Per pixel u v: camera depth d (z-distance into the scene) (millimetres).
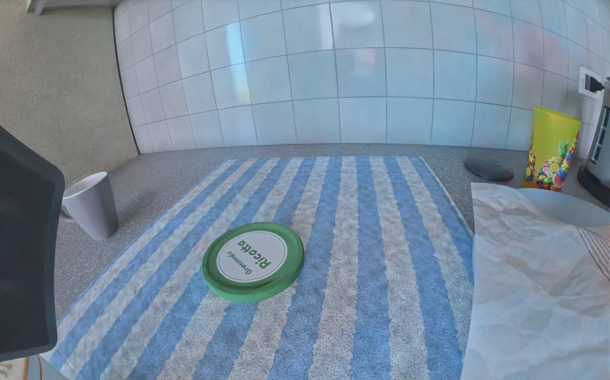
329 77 424
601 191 135
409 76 379
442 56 339
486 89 335
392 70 383
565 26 170
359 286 155
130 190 385
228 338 124
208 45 448
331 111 456
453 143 409
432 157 367
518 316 62
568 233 77
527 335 51
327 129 476
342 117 456
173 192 352
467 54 318
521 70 283
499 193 158
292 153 456
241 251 194
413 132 427
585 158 272
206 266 177
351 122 455
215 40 439
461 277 140
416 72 371
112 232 245
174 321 134
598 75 160
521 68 281
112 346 104
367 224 221
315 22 376
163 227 251
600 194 138
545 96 279
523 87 297
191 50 462
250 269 173
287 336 125
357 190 286
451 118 388
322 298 150
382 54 374
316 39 393
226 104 509
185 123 566
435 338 104
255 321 137
